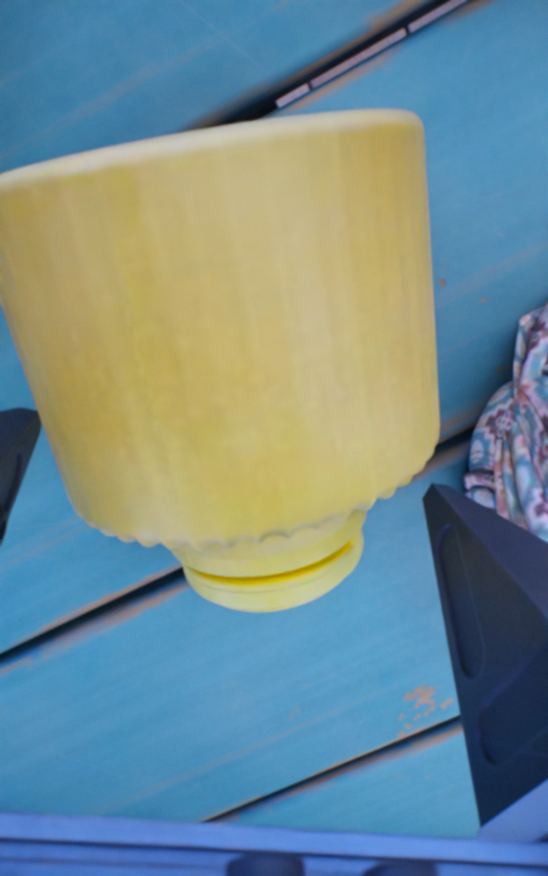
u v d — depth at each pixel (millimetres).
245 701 200
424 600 189
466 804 225
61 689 194
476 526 111
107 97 134
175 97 135
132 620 186
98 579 180
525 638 88
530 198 147
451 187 145
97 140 137
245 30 131
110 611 188
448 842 66
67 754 204
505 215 148
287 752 210
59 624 186
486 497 156
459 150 142
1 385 157
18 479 105
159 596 184
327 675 198
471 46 135
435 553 121
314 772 214
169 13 129
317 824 224
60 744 203
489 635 97
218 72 134
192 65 133
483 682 97
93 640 188
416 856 64
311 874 60
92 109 135
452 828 229
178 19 130
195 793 215
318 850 62
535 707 85
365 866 63
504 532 111
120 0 128
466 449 172
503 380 164
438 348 160
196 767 210
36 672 191
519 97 139
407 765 216
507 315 158
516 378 150
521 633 90
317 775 220
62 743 202
